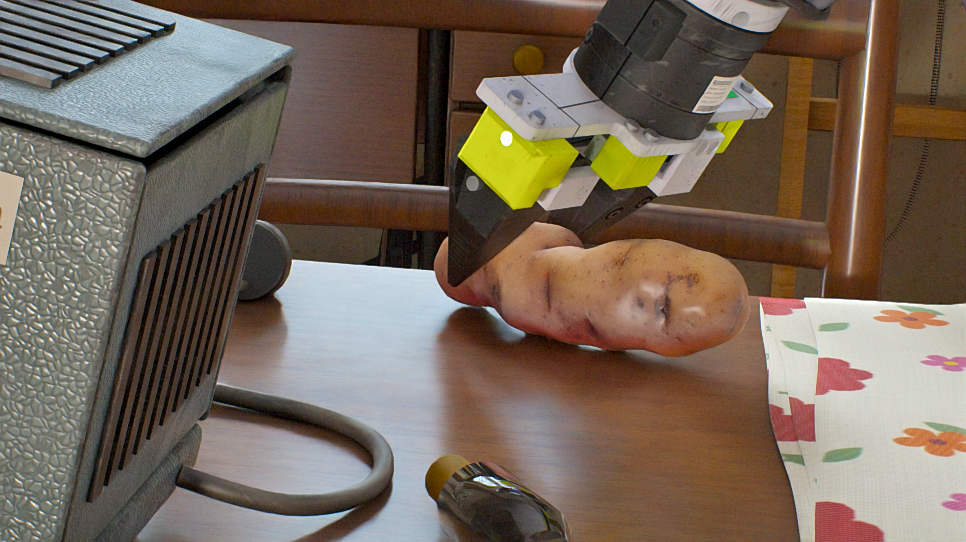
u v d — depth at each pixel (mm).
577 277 831
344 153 2070
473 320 878
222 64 582
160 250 522
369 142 2064
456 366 815
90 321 497
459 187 826
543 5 1041
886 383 798
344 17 1055
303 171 2079
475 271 862
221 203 580
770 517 676
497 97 767
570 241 860
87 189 490
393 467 692
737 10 783
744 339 870
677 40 791
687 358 840
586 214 879
